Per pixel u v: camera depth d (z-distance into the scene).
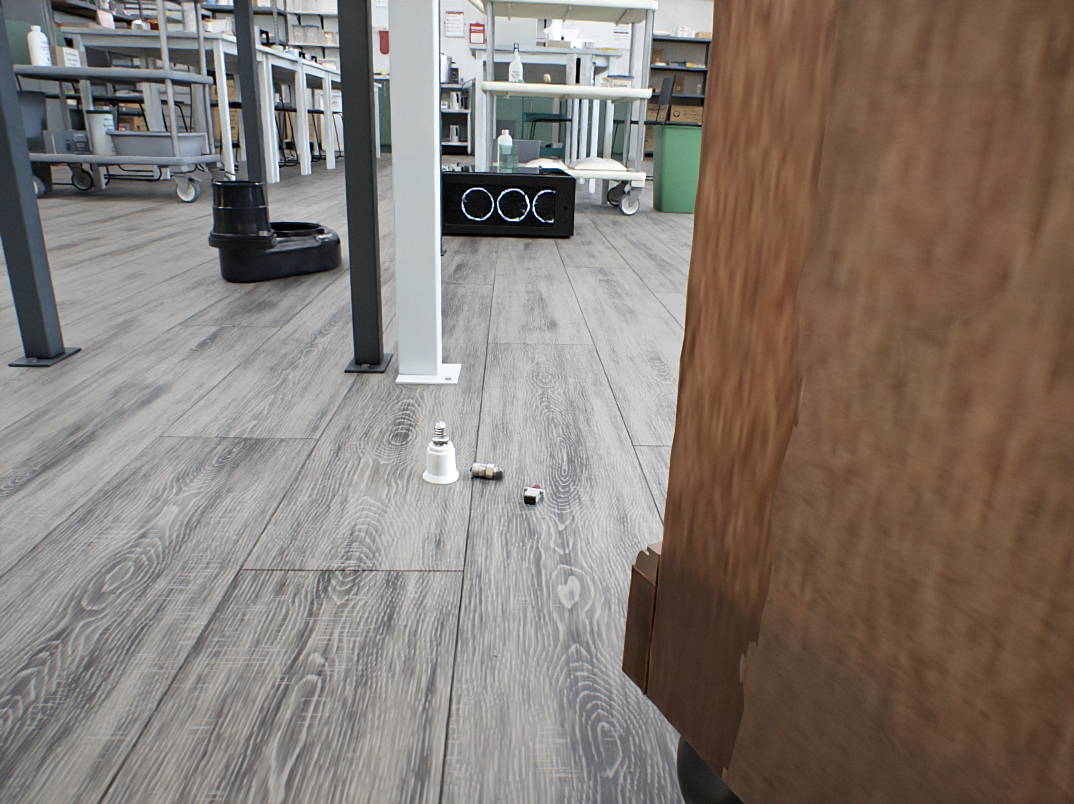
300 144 4.956
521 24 3.523
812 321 0.253
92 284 1.622
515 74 3.423
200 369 1.106
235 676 0.501
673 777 0.437
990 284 0.197
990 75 0.189
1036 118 0.181
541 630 0.563
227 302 1.511
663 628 0.357
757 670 0.301
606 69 3.795
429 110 0.986
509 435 0.917
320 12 8.828
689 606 0.336
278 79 6.181
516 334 1.363
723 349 0.294
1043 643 0.196
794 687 0.283
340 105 8.830
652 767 0.443
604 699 0.496
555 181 2.493
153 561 0.626
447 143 9.060
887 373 0.229
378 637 0.547
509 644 0.546
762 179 0.264
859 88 0.224
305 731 0.458
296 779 0.424
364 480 0.786
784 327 0.264
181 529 0.676
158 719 0.461
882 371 0.230
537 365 1.191
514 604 0.592
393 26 0.949
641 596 0.372
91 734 0.447
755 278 0.274
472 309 1.534
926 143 0.207
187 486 0.756
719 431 0.303
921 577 0.227
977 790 0.219
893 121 0.216
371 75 1.021
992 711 0.212
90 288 1.585
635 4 3.045
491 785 0.426
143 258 1.937
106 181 4.083
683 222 3.199
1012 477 0.198
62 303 1.452
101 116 3.335
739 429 0.292
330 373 1.113
